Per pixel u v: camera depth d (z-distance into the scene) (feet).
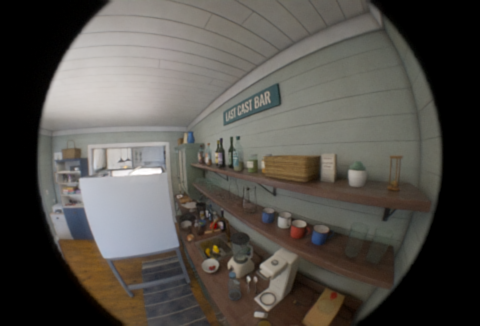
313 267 2.025
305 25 1.529
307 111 2.280
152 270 4.374
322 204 2.087
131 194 3.198
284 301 1.640
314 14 1.200
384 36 0.654
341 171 1.796
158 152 22.888
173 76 3.324
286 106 2.690
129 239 2.945
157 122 8.429
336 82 1.683
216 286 2.201
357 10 0.712
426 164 0.503
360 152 1.507
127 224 2.993
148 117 6.939
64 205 3.498
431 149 0.401
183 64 2.835
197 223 4.497
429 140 0.431
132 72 2.510
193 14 1.335
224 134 5.156
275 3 1.152
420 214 0.475
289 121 2.667
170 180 10.106
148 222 3.473
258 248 3.447
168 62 2.601
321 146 2.103
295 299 1.628
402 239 0.714
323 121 2.027
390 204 0.662
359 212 1.467
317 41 1.693
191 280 4.367
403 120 0.851
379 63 0.944
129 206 3.118
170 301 2.863
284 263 1.660
